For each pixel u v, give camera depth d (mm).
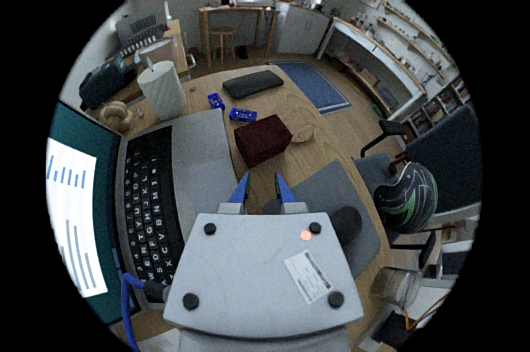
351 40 1545
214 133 220
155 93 164
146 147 190
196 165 197
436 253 1043
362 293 175
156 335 86
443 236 1164
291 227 62
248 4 840
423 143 383
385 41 1033
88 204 87
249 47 1685
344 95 1603
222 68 1367
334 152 271
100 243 87
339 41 1763
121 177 163
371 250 207
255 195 214
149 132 200
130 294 90
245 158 215
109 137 144
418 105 1131
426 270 898
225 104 266
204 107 255
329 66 1907
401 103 1405
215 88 279
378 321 132
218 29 1022
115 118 160
